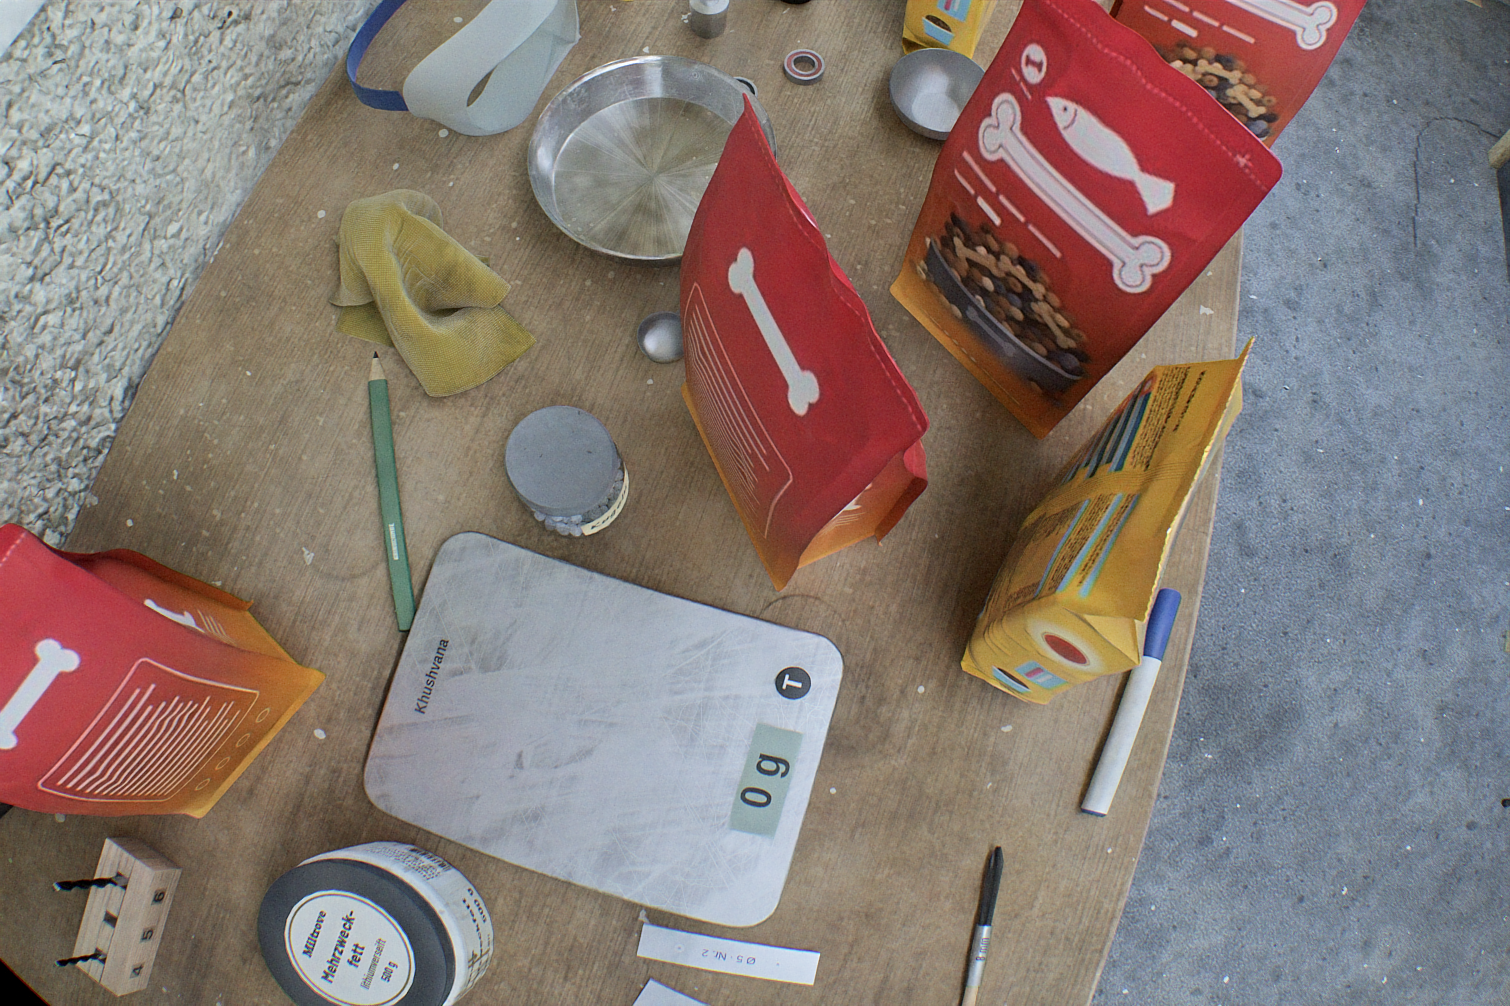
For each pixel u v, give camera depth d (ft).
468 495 1.641
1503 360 5.216
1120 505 1.226
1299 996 3.099
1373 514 4.640
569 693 1.416
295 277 1.841
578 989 1.164
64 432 1.481
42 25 1.230
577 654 1.454
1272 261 5.516
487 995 1.135
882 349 0.948
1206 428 1.177
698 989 1.185
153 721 0.955
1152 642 1.525
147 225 1.646
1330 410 4.989
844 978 1.211
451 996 0.969
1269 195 5.785
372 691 1.422
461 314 1.763
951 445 1.764
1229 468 4.782
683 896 1.239
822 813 1.382
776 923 1.265
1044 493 1.573
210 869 1.173
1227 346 1.907
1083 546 1.211
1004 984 1.204
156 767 0.996
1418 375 5.134
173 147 1.679
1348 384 5.084
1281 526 4.603
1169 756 3.927
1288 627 4.290
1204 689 4.117
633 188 1.970
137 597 1.039
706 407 1.400
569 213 1.928
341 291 1.726
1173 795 3.811
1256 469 4.782
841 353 1.036
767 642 1.492
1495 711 3.932
